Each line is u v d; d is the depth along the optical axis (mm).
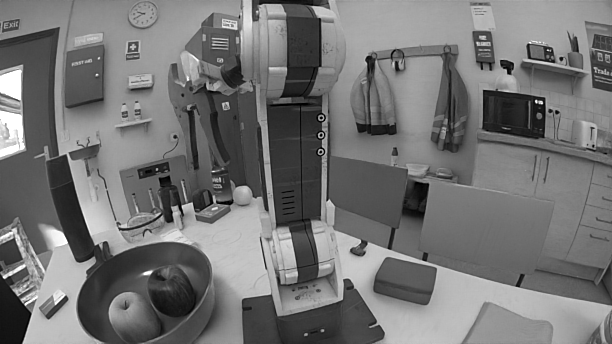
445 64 1499
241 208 673
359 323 253
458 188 528
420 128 1938
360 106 2144
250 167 1891
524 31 948
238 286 344
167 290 240
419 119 1921
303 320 212
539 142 817
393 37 1839
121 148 1445
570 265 714
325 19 127
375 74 1918
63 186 293
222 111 1627
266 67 133
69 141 1051
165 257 343
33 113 703
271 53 126
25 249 347
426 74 1745
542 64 857
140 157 1593
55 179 272
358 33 2077
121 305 192
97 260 324
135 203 1459
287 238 205
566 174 716
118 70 1267
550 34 764
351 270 378
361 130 2252
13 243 569
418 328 235
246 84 446
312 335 225
